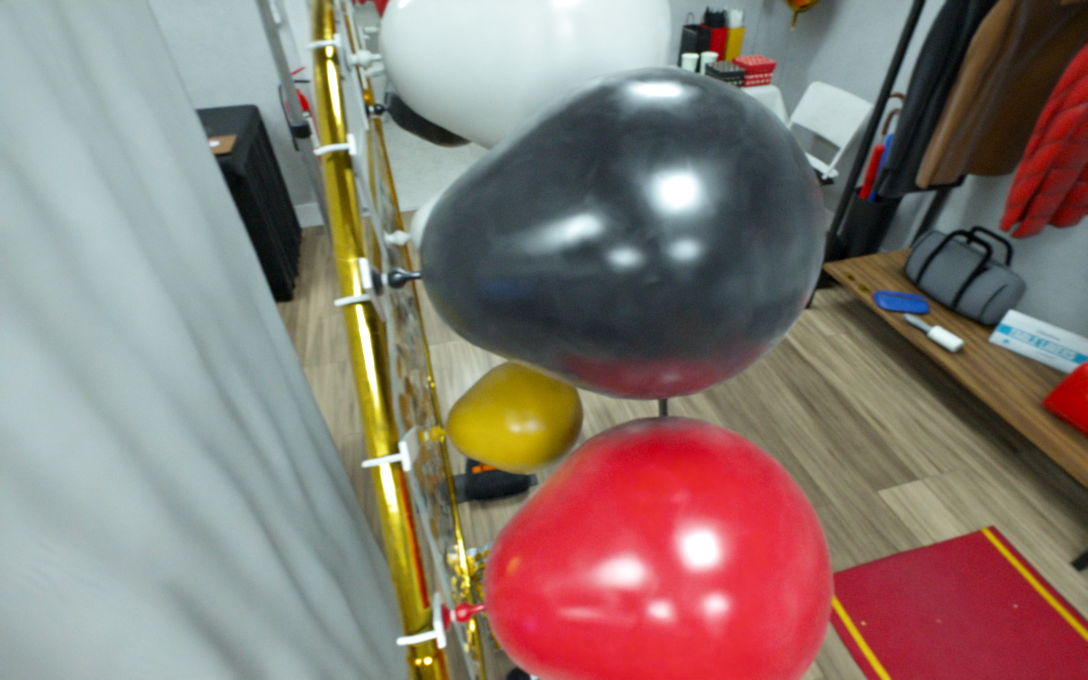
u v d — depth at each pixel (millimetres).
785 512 371
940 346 2050
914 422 2118
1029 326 1950
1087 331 2003
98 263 383
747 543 347
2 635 254
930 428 2094
